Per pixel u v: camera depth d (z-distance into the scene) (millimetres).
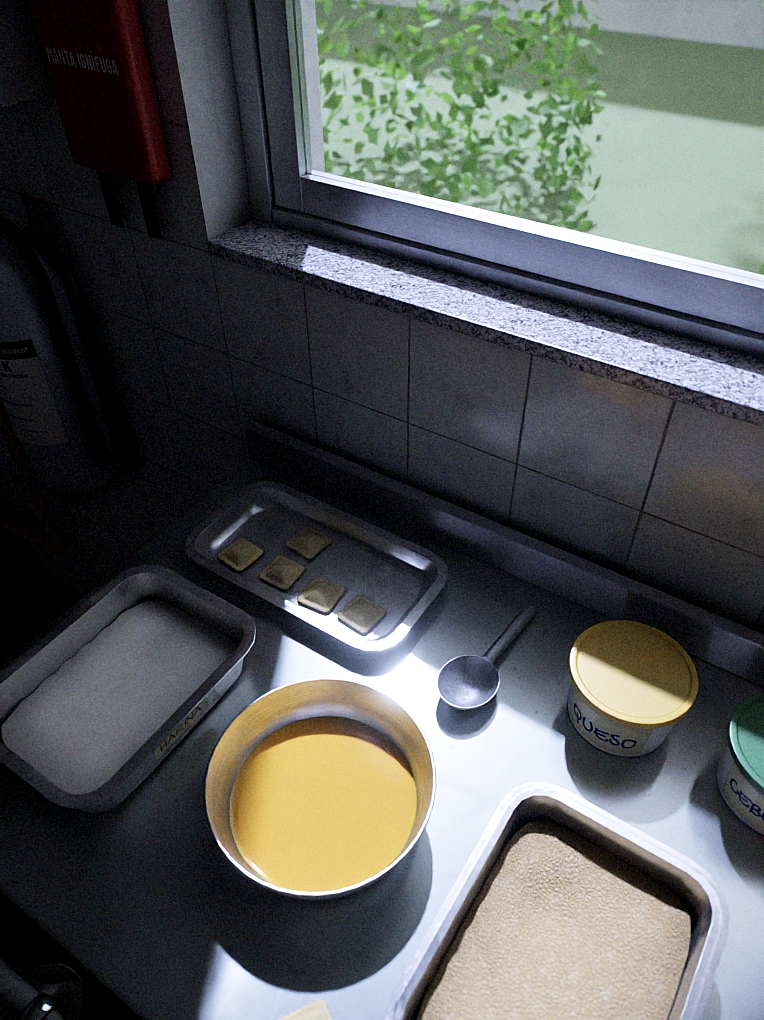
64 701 814
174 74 849
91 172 1023
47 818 754
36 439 1244
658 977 615
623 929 642
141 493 1494
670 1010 600
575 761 789
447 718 828
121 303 1160
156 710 808
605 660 784
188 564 999
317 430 1074
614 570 914
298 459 1086
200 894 700
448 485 990
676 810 750
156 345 1173
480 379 859
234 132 943
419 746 745
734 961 653
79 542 1828
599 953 630
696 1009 572
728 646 843
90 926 681
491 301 844
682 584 868
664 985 611
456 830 739
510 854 685
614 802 757
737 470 746
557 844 692
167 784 778
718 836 731
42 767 763
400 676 868
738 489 758
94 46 837
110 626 892
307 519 1050
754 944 662
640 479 816
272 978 649
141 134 880
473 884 642
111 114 884
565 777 776
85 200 1064
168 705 813
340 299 906
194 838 737
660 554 861
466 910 647
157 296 1100
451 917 621
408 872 711
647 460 798
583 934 643
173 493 1420
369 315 895
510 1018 591
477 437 912
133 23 814
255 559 996
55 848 732
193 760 796
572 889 670
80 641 864
